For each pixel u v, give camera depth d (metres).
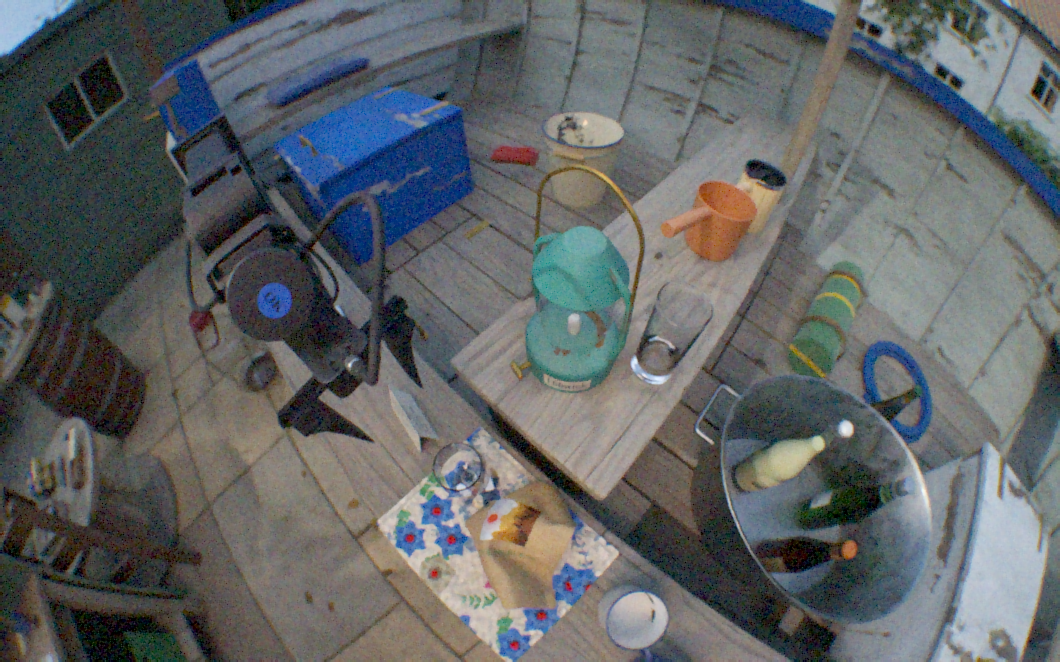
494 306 0.914
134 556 0.676
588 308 0.333
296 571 1.056
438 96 1.888
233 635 0.838
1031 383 0.458
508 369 0.493
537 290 0.453
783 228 1.083
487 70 1.724
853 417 0.502
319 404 0.306
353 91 1.494
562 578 0.432
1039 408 0.414
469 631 0.977
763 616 0.563
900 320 0.898
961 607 0.174
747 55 0.952
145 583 0.824
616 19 1.183
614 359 0.451
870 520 0.468
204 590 0.927
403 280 0.974
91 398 1.016
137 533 0.909
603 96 1.434
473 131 1.463
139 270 2.114
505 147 1.323
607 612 0.347
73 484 0.598
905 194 0.779
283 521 1.165
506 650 0.370
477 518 0.458
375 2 1.244
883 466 0.461
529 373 0.489
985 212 0.544
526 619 0.399
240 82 1.045
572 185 1.052
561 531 0.414
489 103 1.658
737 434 0.670
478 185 1.217
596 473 0.410
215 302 0.239
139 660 0.382
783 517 0.582
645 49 1.197
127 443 1.274
